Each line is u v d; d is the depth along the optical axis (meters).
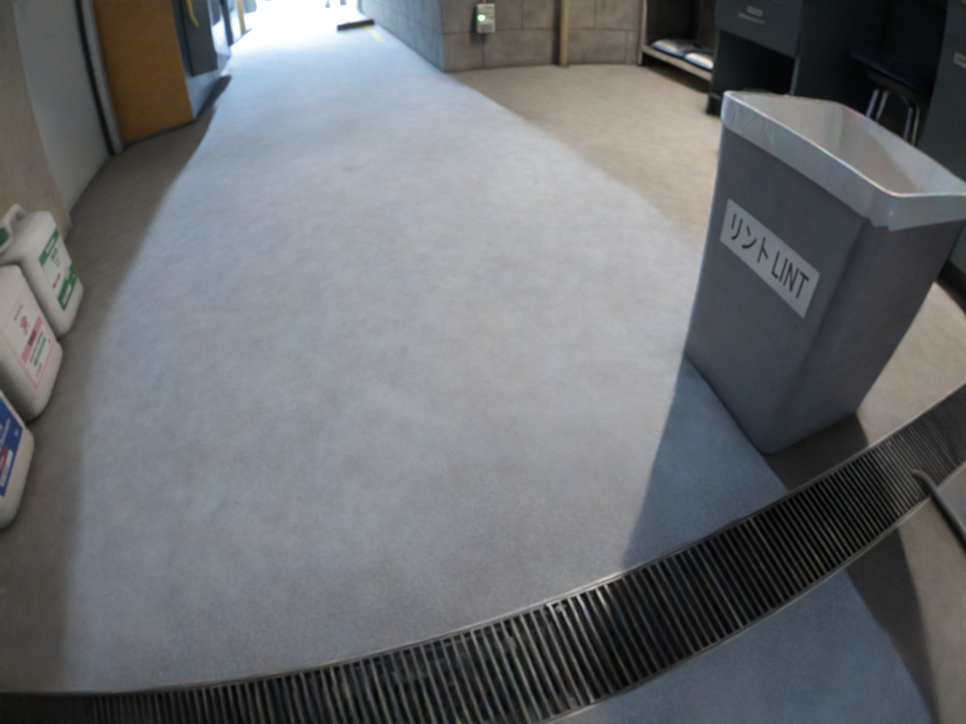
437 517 0.705
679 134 1.723
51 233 0.943
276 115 1.973
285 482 0.741
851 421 0.798
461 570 0.650
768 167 0.580
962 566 0.568
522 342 0.944
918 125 1.230
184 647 0.550
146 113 1.921
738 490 0.718
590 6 2.242
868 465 0.731
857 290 0.514
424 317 0.996
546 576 0.642
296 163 1.557
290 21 4.654
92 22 1.460
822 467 0.736
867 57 1.140
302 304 1.033
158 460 0.760
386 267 1.115
